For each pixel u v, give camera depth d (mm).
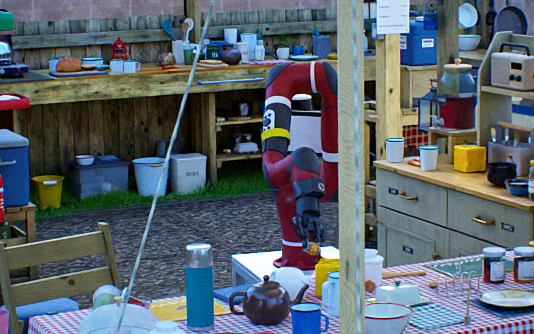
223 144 10644
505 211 5186
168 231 8743
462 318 4002
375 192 8165
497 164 5477
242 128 10696
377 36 7665
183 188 9913
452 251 5545
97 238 4816
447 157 6103
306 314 3830
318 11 10838
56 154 10067
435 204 5631
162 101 10371
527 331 3982
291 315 3866
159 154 10187
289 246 4965
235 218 9103
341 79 1967
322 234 4300
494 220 5254
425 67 7913
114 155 10266
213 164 9948
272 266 4998
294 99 4892
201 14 10408
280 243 8359
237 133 10442
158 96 10352
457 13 6169
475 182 5497
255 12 10602
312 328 3841
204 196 9870
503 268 4392
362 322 2028
